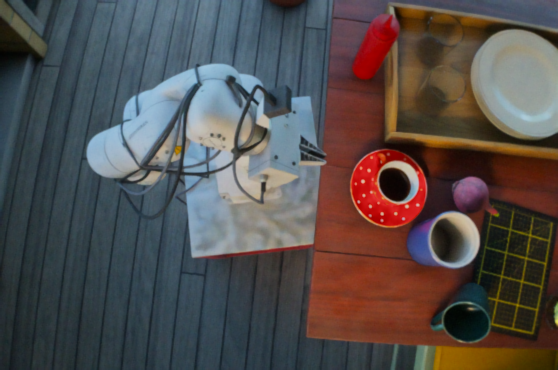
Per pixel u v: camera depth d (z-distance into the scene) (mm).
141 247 1534
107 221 1547
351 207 822
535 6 911
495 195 831
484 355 1009
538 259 807
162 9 1696
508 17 903
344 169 835
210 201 967
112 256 1526
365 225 817
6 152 1533
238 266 1529
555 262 810
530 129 798
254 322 1497
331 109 855
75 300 1496
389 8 847
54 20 1684
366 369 1474
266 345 1484
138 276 1516
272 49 1671
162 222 1550
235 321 1496
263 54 1667
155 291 1508
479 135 843
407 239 807
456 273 804
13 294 1494
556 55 828
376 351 1485
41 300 1493
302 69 1659
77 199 1559
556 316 733
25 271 1509
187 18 1690
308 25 1692
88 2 1699
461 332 731
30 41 1528
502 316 787
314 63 1664
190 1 1703
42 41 1614
